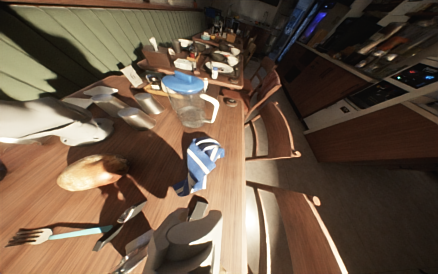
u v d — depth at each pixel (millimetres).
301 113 1669
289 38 2609
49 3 436
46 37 450
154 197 217
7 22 369
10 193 180
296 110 1849
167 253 85
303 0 4808
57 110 179
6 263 141
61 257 152
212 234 108
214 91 391
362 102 1046
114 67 720
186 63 593
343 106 1153
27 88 423
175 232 101
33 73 431
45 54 451
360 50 1190
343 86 1176
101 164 194
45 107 169
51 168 212
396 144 740
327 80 1377
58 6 482
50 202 183
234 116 437
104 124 275
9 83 387
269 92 680
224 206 232
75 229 170
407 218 1014
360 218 919
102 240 141
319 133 1291
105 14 633
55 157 224
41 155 221
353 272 686
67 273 145
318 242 197
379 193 1133
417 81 746
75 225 173
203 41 1173
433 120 635
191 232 103
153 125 322
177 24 1367
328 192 1013
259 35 3187
